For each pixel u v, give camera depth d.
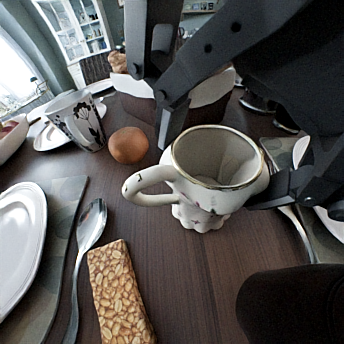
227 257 0.110
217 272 0.103
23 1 1.363
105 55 0.530
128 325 0.072
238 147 0.100
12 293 0.080
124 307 0.082
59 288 0.095
